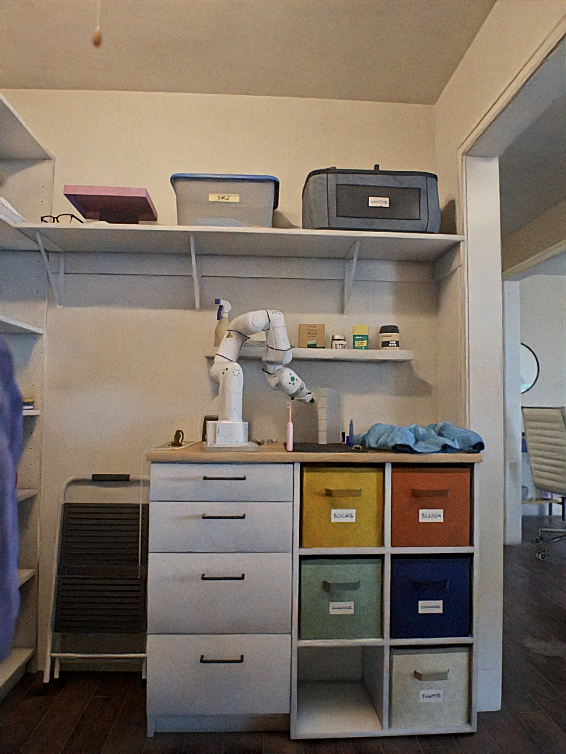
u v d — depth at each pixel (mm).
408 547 1581
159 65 1880
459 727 1553
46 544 1928
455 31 1675
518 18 1401
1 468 777
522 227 3574
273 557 1550
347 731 1536
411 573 1577
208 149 2049
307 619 1555
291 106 2080
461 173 1795
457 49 1764
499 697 1692
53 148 2013
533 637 2230
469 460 1589
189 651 1520
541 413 3428
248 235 1764
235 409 1635
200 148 2048
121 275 2001
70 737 1516
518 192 2983
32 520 1910
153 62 1863
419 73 1907
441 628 1571
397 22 1642
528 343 4846
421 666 1567
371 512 1587
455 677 1572
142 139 2036
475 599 1579
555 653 2078
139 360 1987
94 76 1944
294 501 1563
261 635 1535
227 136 2057
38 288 1960
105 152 2025
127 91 2044
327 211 1738
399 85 1986
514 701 1737
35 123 2015
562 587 2848
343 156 2080
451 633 1571
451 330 1912
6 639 763
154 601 1523
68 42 1747
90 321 1984
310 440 2008
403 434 1594
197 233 1748
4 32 1689
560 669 1948
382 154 2090
